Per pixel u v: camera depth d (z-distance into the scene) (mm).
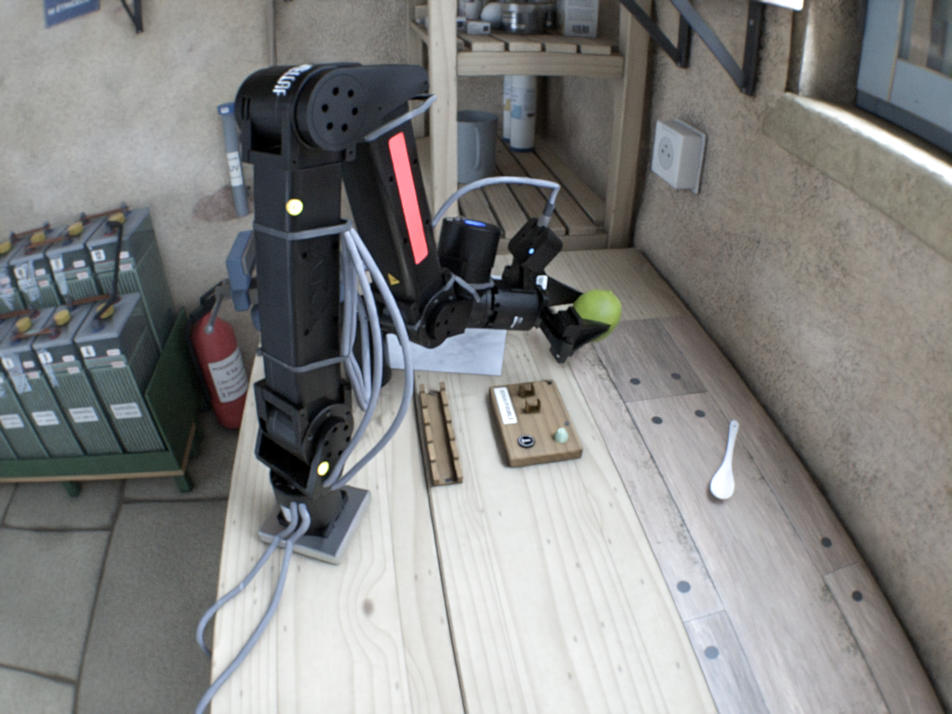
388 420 666
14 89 1178
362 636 449
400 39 1420
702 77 721
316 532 511
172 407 1564
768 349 684
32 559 1354
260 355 443
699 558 510
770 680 398
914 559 424
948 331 393
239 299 780
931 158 402
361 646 441
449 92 846
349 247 402
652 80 900
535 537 538
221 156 1501
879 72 485
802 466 601
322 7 1315
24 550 1374
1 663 1042
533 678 421
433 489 585
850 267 522
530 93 1317
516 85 1310
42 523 1474
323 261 405
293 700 394
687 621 456
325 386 457
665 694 402
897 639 405
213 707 378
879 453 493
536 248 593
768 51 559
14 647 1094
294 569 500
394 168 432
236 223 1658
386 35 1404
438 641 449
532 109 1347
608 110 1125
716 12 640
